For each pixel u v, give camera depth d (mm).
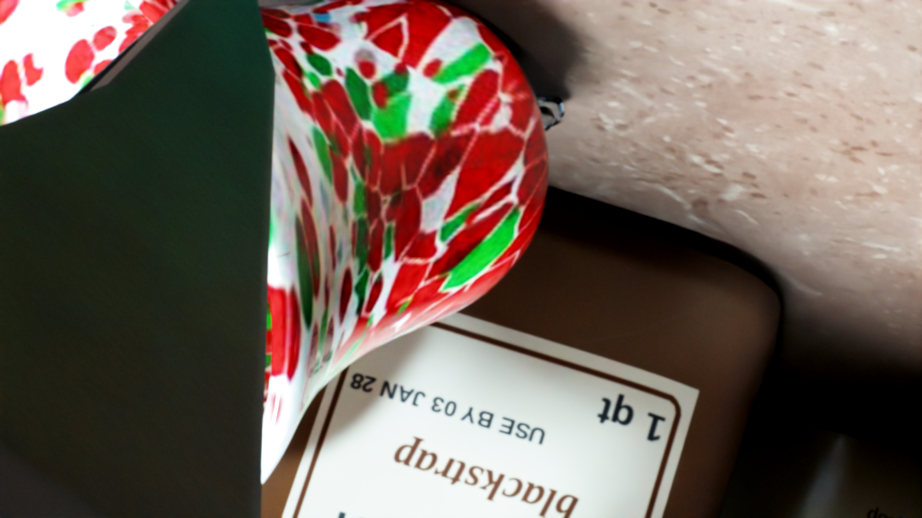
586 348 473
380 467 464
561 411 468
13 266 85
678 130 436
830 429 567
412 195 376
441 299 395
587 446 466
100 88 107
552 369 470
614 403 469
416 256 380
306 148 354
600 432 467
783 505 560
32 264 86
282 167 343
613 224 480
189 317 94
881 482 561
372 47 383
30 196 91
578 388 469
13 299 82
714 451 475
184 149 110
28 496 73
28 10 384
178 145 110
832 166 430
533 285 476
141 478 79
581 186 478
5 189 89
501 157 391
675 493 469
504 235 396
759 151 433
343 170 363
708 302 477
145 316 91
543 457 465
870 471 561
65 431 78
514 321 474
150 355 88
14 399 76
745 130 427
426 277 385
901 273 469
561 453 465
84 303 87
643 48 407
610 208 485
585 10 400
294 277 341
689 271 478
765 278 495
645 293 476
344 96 370
